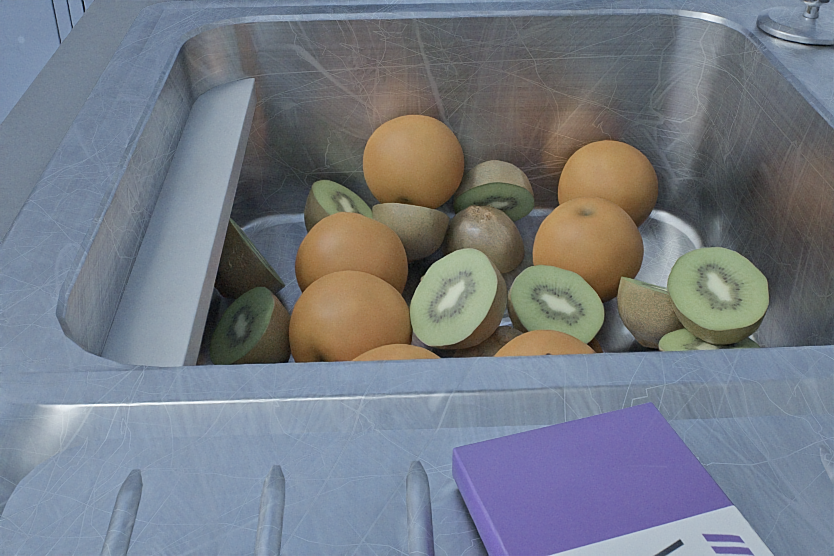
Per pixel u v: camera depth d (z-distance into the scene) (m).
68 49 0.619
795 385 0.335
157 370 0.343
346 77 0.685
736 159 0.646
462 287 0.536
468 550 0.283
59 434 0.320
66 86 0.567
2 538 0.286
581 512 0.275
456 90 0.693
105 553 0.279
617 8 0.673
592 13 0.672
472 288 0.532
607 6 0.677
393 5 0.680
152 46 0.615
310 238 0.596
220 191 0.542
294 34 0.669
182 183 0.550
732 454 0.315
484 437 0.323
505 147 0.716
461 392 0.332
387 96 0.693
